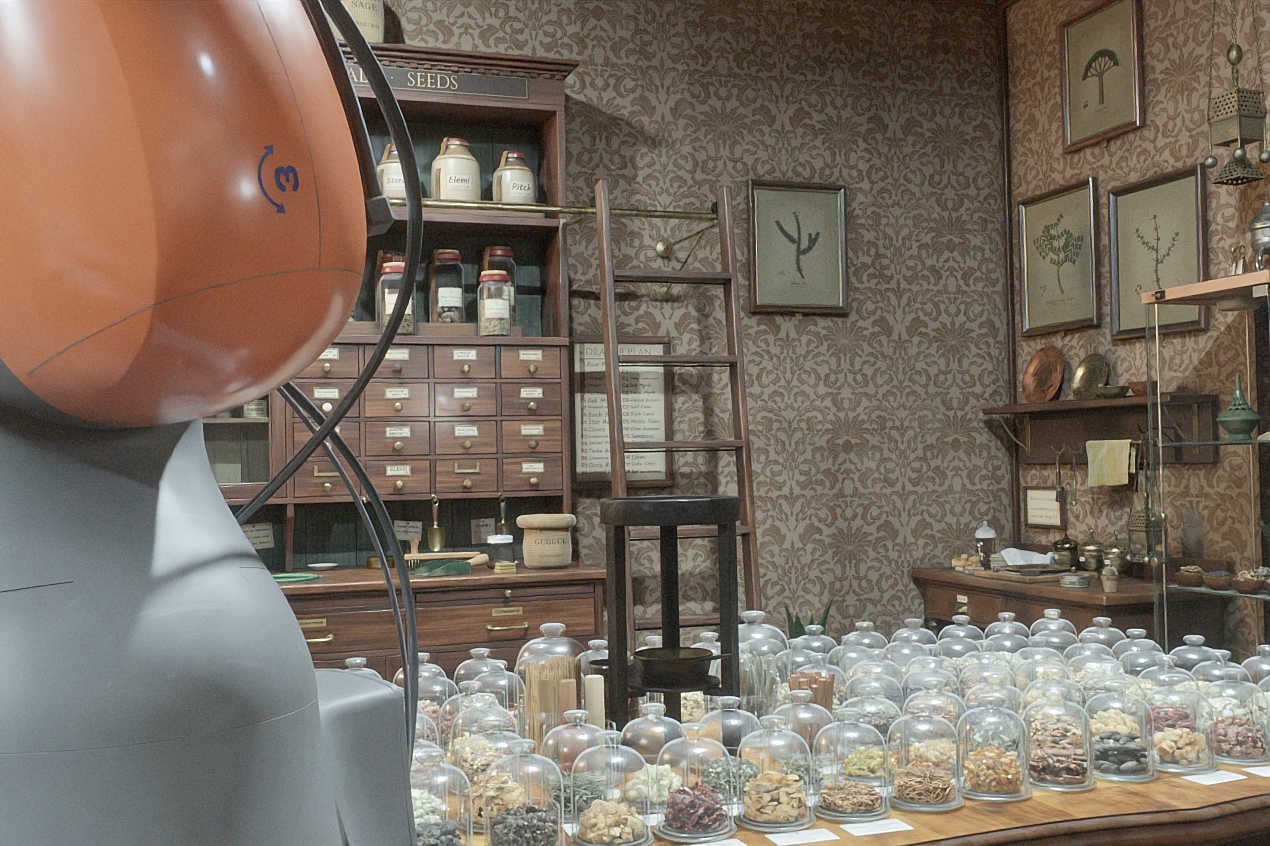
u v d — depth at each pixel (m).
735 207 4.284
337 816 0.561
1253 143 3.563
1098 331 4.180
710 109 4.265
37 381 0.473
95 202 0.428
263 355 0.471
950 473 4.532
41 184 0.430
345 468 3.598
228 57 0.444
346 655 3.294
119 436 0.544
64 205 0.430
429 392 3.683
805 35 4.390
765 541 4.287
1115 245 4.067
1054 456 4.357
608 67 4.150
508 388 3.760
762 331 4.305
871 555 4.416
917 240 4.513
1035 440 4.454
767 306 4.284
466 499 3.930
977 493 4.563
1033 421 4.464
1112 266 4.075
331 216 0.470
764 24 4.340
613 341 3.516
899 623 4.446
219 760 0.475
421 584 3.336
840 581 4.373
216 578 0.514
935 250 4.536
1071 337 4.314
